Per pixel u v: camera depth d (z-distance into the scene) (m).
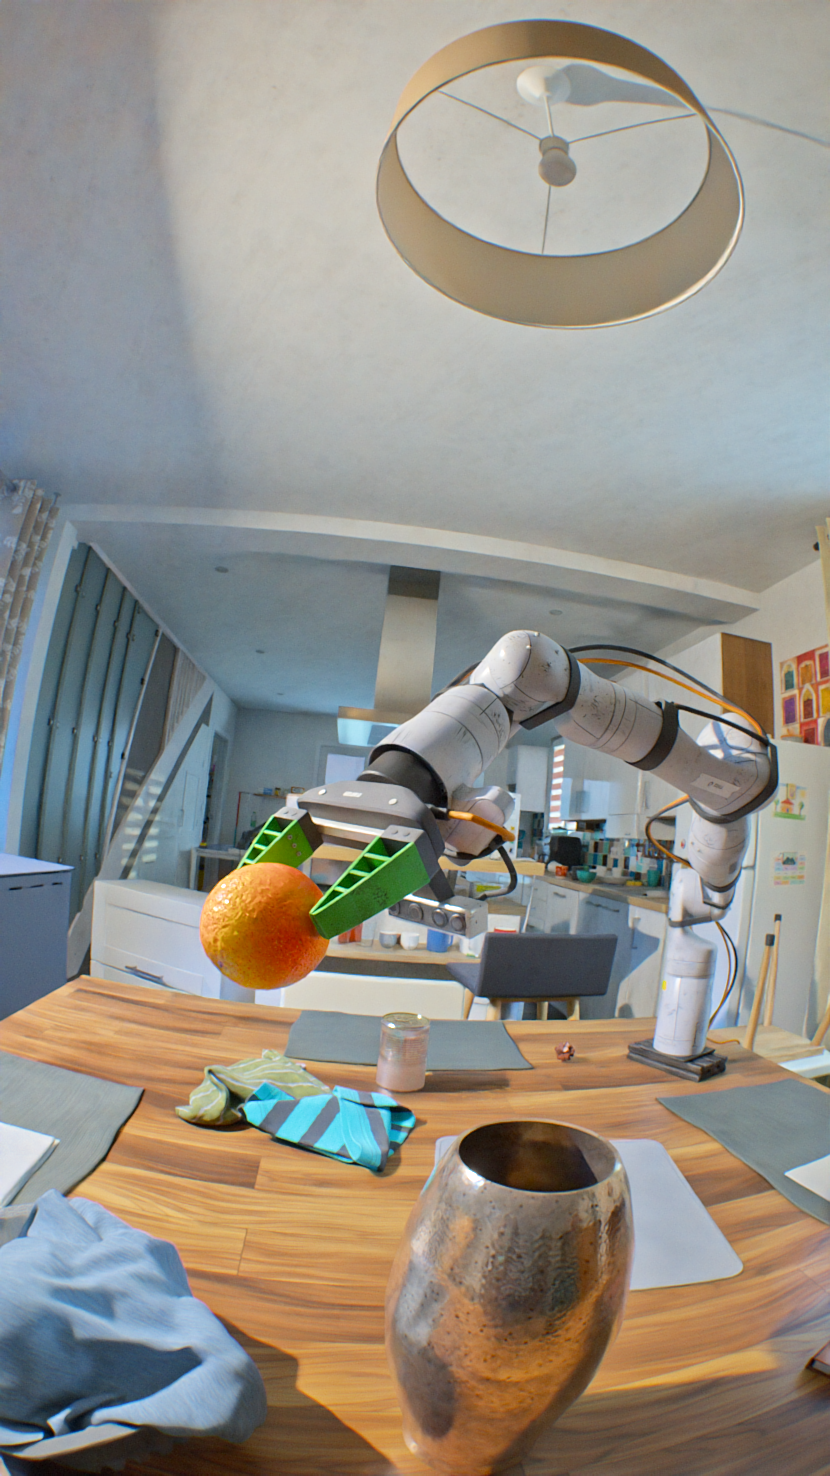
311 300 1.405
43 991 1.399
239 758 8.054
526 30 0.373
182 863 5.904
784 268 1.012
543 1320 0.175
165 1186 0.480
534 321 0.837
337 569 3.374
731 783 0.609
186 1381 0.180
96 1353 0.179
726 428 1.730
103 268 1.202
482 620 4.008
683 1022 0.919
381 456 2.221
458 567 2.995
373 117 0.802
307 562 3.301
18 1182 0.400
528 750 6.513
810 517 2.132
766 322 1.218
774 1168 0.537
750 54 0.466
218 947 0.333
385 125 0.824
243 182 0.975
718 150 0.509
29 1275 0.201
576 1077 0.908
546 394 1.749
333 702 7.258
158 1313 0.225
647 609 3.462
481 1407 0.165
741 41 0.442
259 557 3.264
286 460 2.279
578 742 0.591
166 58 0.584
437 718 0.470
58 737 3.007
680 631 3.740
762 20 0.371
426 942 2.110
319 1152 0.609
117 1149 0.528
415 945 2.079
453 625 4.166
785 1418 0.164
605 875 4.299
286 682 6.391
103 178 0.890
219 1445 0.174
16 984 1.272
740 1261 0.373
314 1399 0.233
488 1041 1.085
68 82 0.577
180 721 5.439
